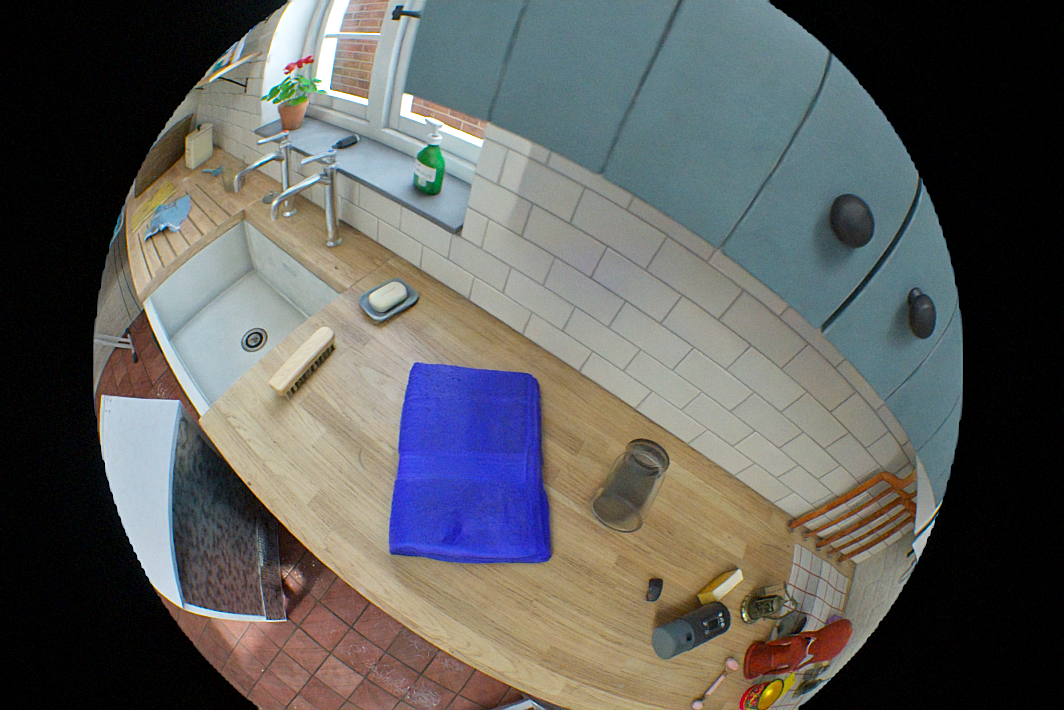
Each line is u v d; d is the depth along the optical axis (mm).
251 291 1010
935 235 108
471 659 474
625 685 490
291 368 620
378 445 639
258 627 918
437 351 788
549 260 707
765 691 459
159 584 310
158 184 833
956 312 113
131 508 370
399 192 766
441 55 231
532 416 674
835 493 666
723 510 754
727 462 799
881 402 486
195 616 754
